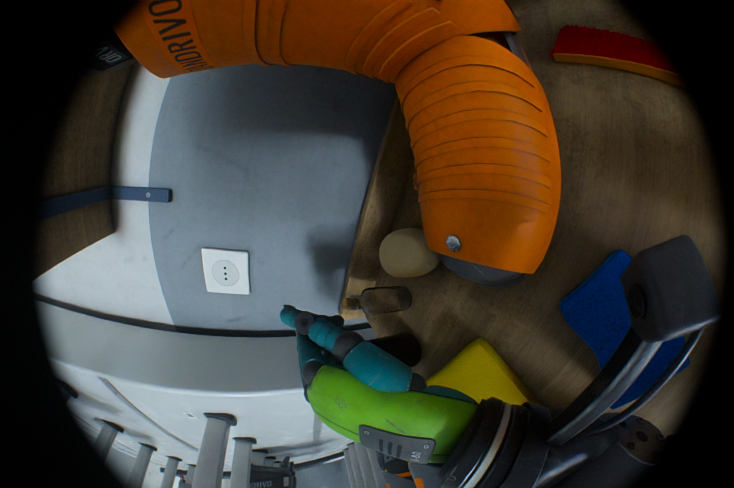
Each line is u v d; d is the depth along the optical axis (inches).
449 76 2.49
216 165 6.61
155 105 2.78
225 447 4.20
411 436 2.10
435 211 4.67
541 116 2.18
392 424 2.28
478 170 3.21
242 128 6.58
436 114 3.31
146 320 5.70
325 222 11.37
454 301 7.73
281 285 11.36
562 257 3.99
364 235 11.68
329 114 8.64
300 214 10.35
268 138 7.60
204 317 8.76
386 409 2.48
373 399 2.66
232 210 8.06
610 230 2.54
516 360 4.72
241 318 10.46
